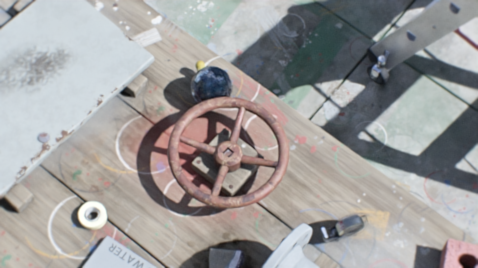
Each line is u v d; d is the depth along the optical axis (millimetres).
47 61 2076
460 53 3067
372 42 3077
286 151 1959
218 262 1898
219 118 2080
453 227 1979
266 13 3114
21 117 2012
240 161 1974
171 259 1932
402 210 1993
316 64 3032
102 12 2196
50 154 2030
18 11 2160
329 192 2007
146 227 1961
